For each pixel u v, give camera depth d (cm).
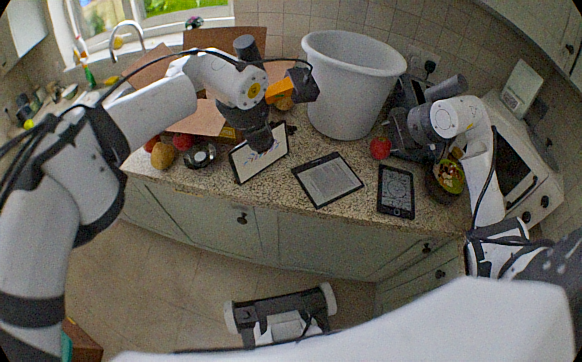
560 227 39.7
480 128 31.4
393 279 98.3
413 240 66.6
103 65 92.7
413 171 65.0
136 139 21.7
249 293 124.4
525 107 43.2
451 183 53.0
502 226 26.4
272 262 112.0
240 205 66.0
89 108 15.4
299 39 77.2
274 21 72.2
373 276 105.3
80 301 99.2
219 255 137.0
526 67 37.4
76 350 58.1
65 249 11.6
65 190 13.4
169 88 23.6
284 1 64.6
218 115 51.2
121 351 87.3
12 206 7.0
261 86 31.7
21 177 8.3
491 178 27.5
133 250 131.6
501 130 46.9
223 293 123.1
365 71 45.6
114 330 95.1
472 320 5.4
